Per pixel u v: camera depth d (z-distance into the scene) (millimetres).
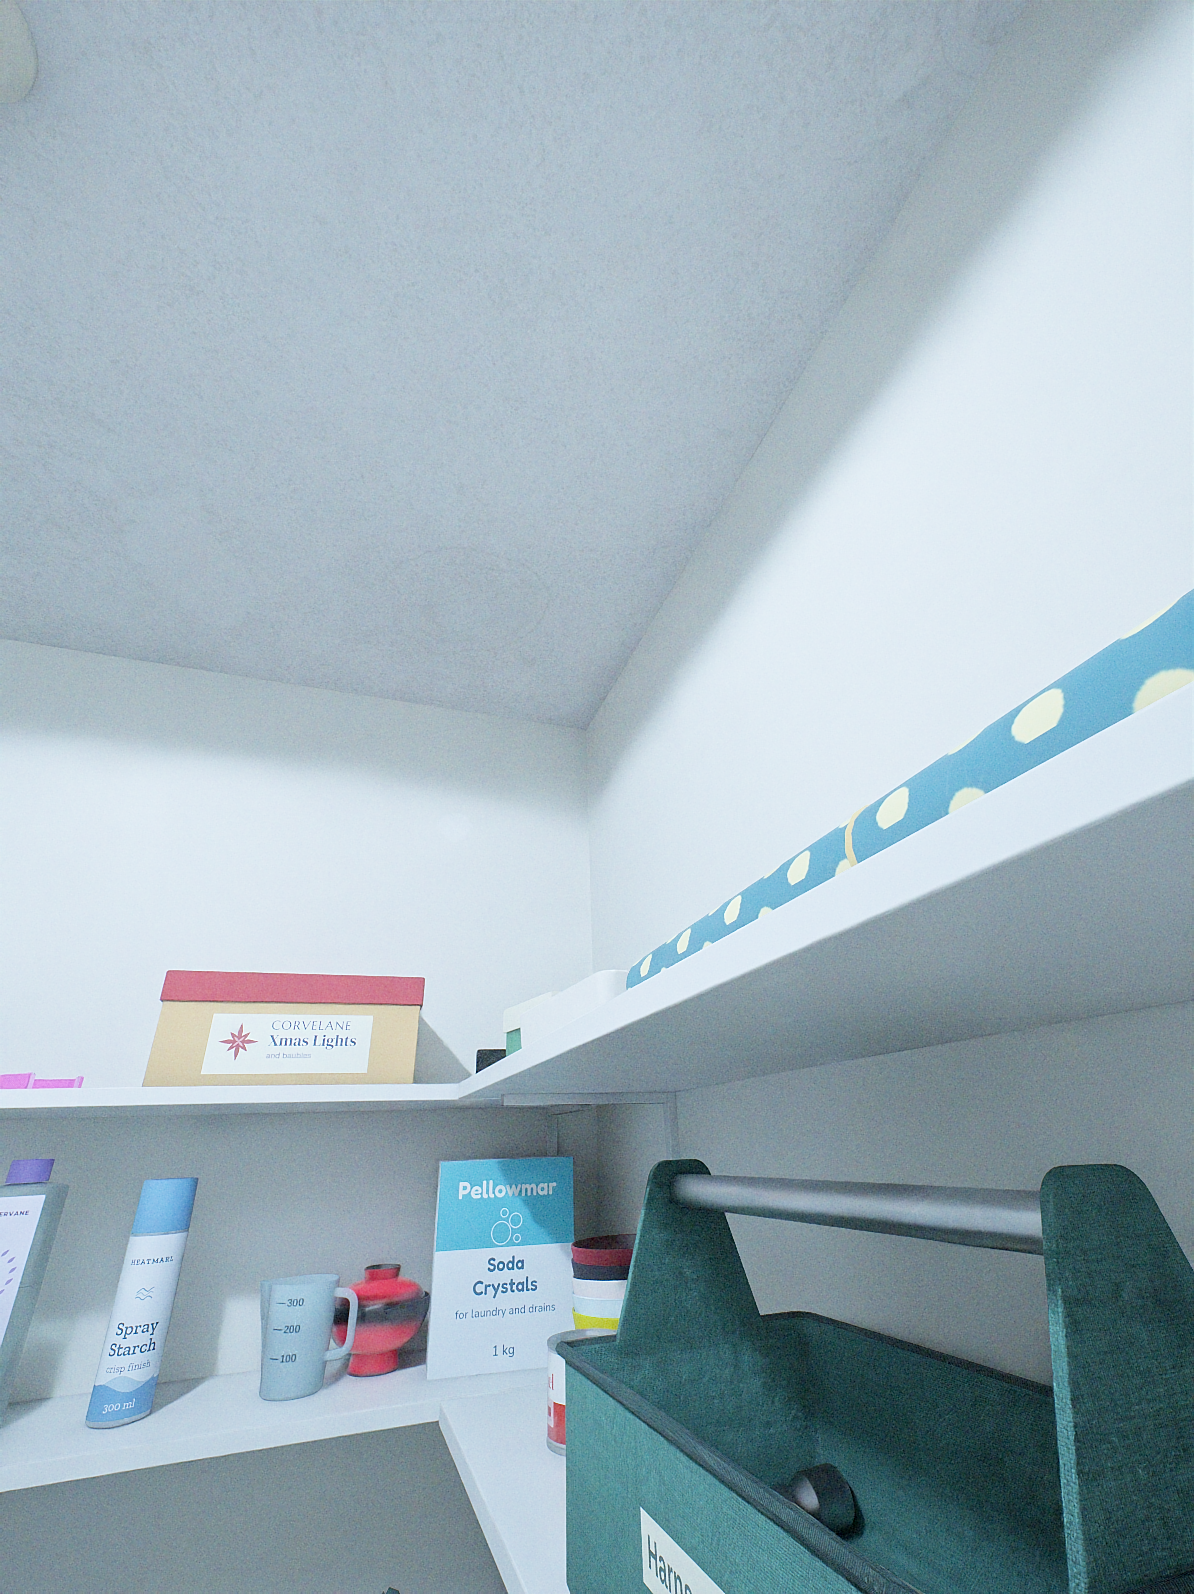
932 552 556
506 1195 885
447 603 1094
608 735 1293
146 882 1049
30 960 961
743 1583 265
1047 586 454
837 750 639
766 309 723
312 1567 802
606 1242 813
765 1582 254
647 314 724
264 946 1063
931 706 536
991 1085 448
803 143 606
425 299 705
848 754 624
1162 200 415
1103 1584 197
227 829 1121
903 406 612
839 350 719
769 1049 487
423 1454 873
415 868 1193
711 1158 763
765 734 763
